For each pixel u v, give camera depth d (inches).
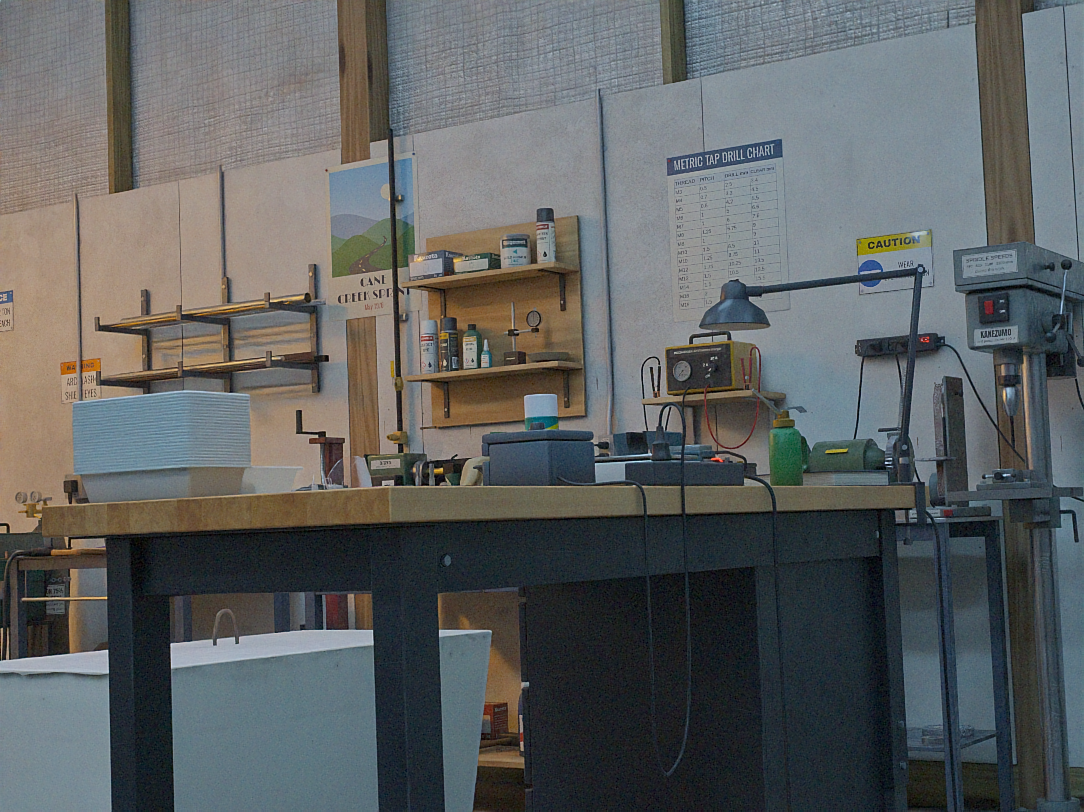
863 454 202.41
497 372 238.89
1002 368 186.08
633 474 104.21
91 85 302.87
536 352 242.06
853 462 202.78
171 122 290.99
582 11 246.15
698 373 218.80
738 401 223.24
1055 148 203.70
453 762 191.47
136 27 297.33
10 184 313.08
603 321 237.21
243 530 88.32
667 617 122.81
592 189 238.97
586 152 239.73
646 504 100.92
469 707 193.28
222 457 92.22
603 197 237.23
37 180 309.27
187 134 288.95
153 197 286.16
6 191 313.71
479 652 194.19
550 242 236.96
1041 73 204.95
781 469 124.96
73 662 168.50
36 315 300.97
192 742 158.84
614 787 124.69
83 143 303.35
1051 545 190.79
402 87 264.77
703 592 121.30
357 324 261.23
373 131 262.16
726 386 216.73
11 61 314.74
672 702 122.34
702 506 107.57
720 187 227.92
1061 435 202.08
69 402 295.42
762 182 224.56
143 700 95.63
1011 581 204.75
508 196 246.72
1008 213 206.57
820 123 220.43
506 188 246.96
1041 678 190.44
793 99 222.64
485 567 91.48
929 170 212.17
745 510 112.39
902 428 139.20
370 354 259.63
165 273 283.99
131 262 288.46
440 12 260.91
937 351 210.77
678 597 122.38
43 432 298.88
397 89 265.19
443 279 243.69
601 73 244.43
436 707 86.68
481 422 246.82
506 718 237.43
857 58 217.95
